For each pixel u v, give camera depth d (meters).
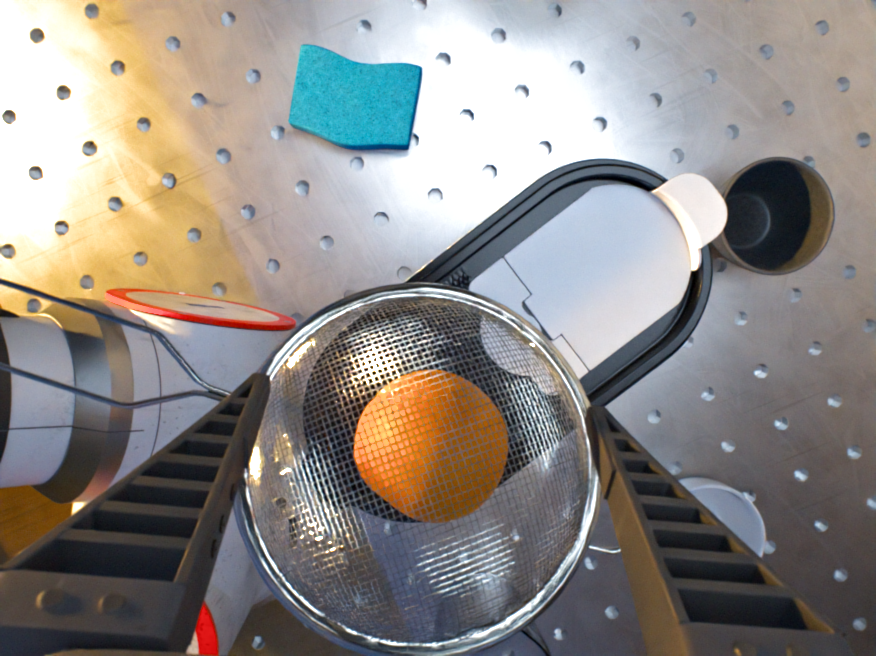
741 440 0.646
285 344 0.237
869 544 0.655
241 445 0.182
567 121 0.620
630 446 0.203
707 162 0.624
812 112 0.621
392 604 0.656
